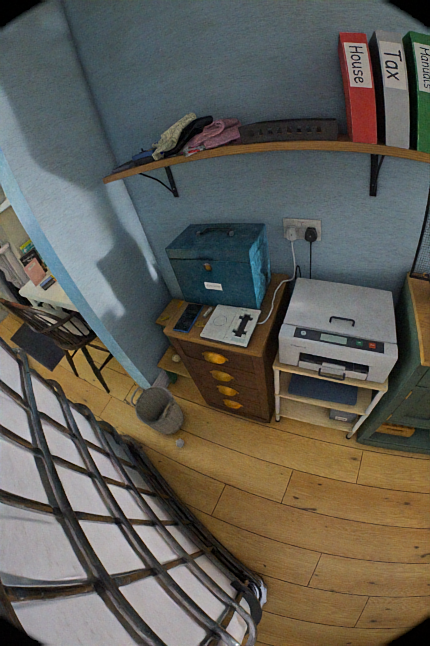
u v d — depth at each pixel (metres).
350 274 0.896
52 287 1.336
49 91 0.520
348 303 0.792
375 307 0.749
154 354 1.479
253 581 0.652
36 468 0.378
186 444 1.308
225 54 0.465
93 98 0.696
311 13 0.268
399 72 0.224
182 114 0.682
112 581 0.226
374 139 0.374
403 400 0.685
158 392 1.365
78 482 0.481
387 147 0.369
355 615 0.435
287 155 0.674
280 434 1.230
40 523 0.253
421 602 0.322
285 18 0.309
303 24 0.308
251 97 0.563
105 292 1.070
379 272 0.822
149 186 0.986
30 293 1.399
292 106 0.540
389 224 0.672
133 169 0.700
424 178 0.495
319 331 0.743
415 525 0.654
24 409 0.505
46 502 0.320
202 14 0.354
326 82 0.436
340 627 0.409
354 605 0.480
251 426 1.304
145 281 1.304
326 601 0.547
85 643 0.090
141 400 1.317
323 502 0.918
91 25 0.397
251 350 0.807
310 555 0.748
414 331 0.621
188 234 0.912
